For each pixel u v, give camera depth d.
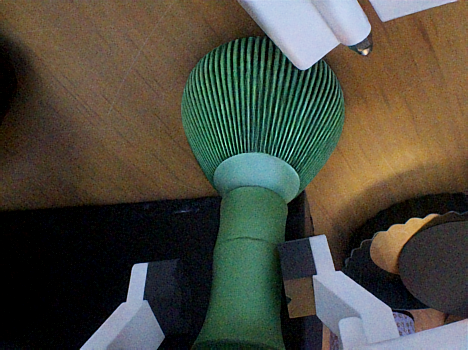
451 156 0.222
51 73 0.209
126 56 0.198
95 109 0.224
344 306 0.113
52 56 0.201
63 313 0.231
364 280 0.312
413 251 0.282
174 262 0.136
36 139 0.245
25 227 0.286
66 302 0.235
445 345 0.085
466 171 0.229
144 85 0.210
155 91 0.212
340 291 0.115
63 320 0.227
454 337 0.087
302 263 0.126
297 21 0.117
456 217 0.258
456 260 0.269
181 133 0.231
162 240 0.250
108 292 0.234
